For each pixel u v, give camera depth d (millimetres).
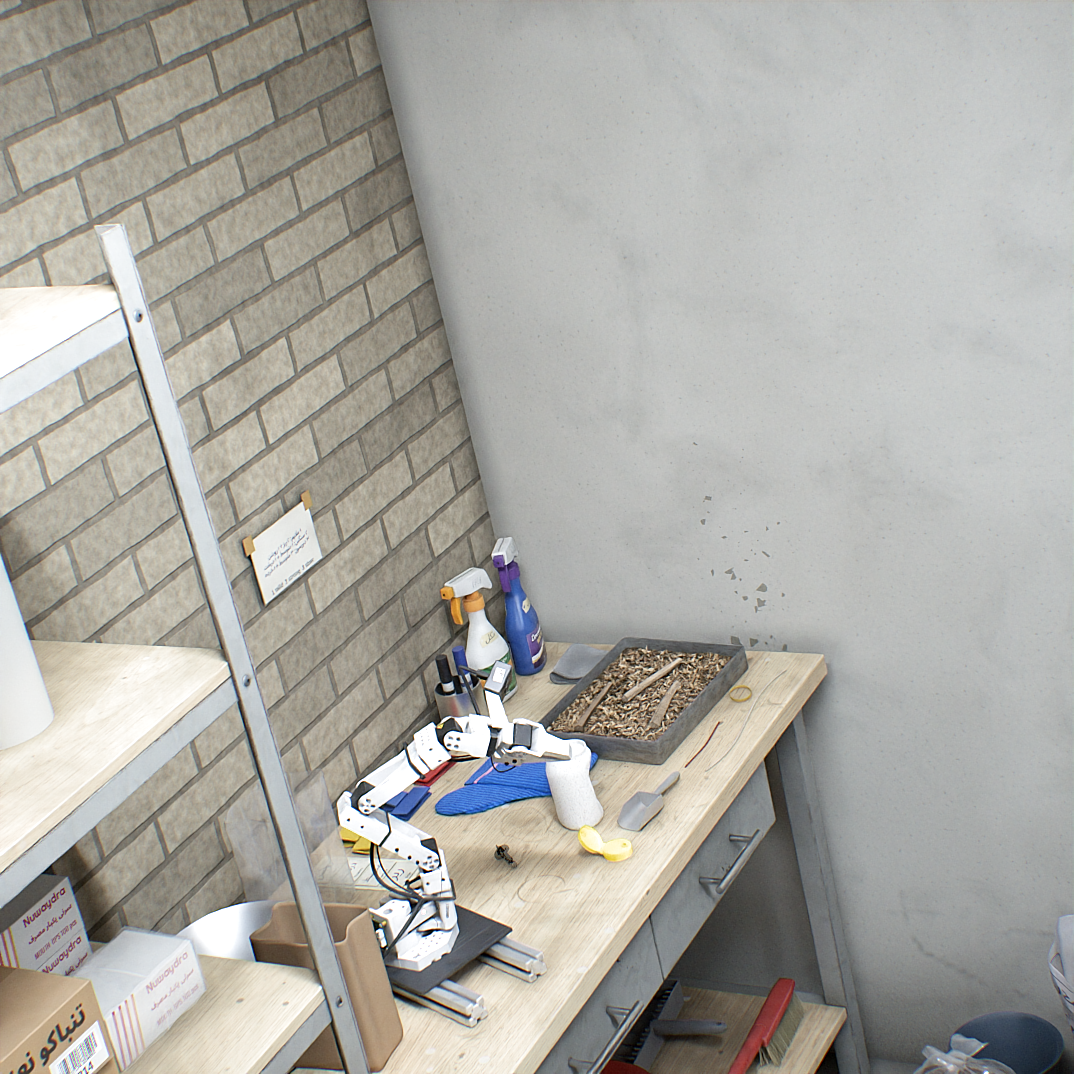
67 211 2851
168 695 2387
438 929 2933
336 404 3358
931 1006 3778
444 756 2816
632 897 3002
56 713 2405
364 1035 2743
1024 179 3067
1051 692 3403
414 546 3547
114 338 2266
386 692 3486
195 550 2377
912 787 3597
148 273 2985
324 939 2589
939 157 3107
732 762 3272
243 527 3168
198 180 3073
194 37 3063
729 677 3472
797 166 3209
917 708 3525
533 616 3652
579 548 3688
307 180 3288
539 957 2872
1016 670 3414
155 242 2997
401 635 3519
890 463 3353
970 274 3162
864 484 3389
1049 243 3091
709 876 3225
